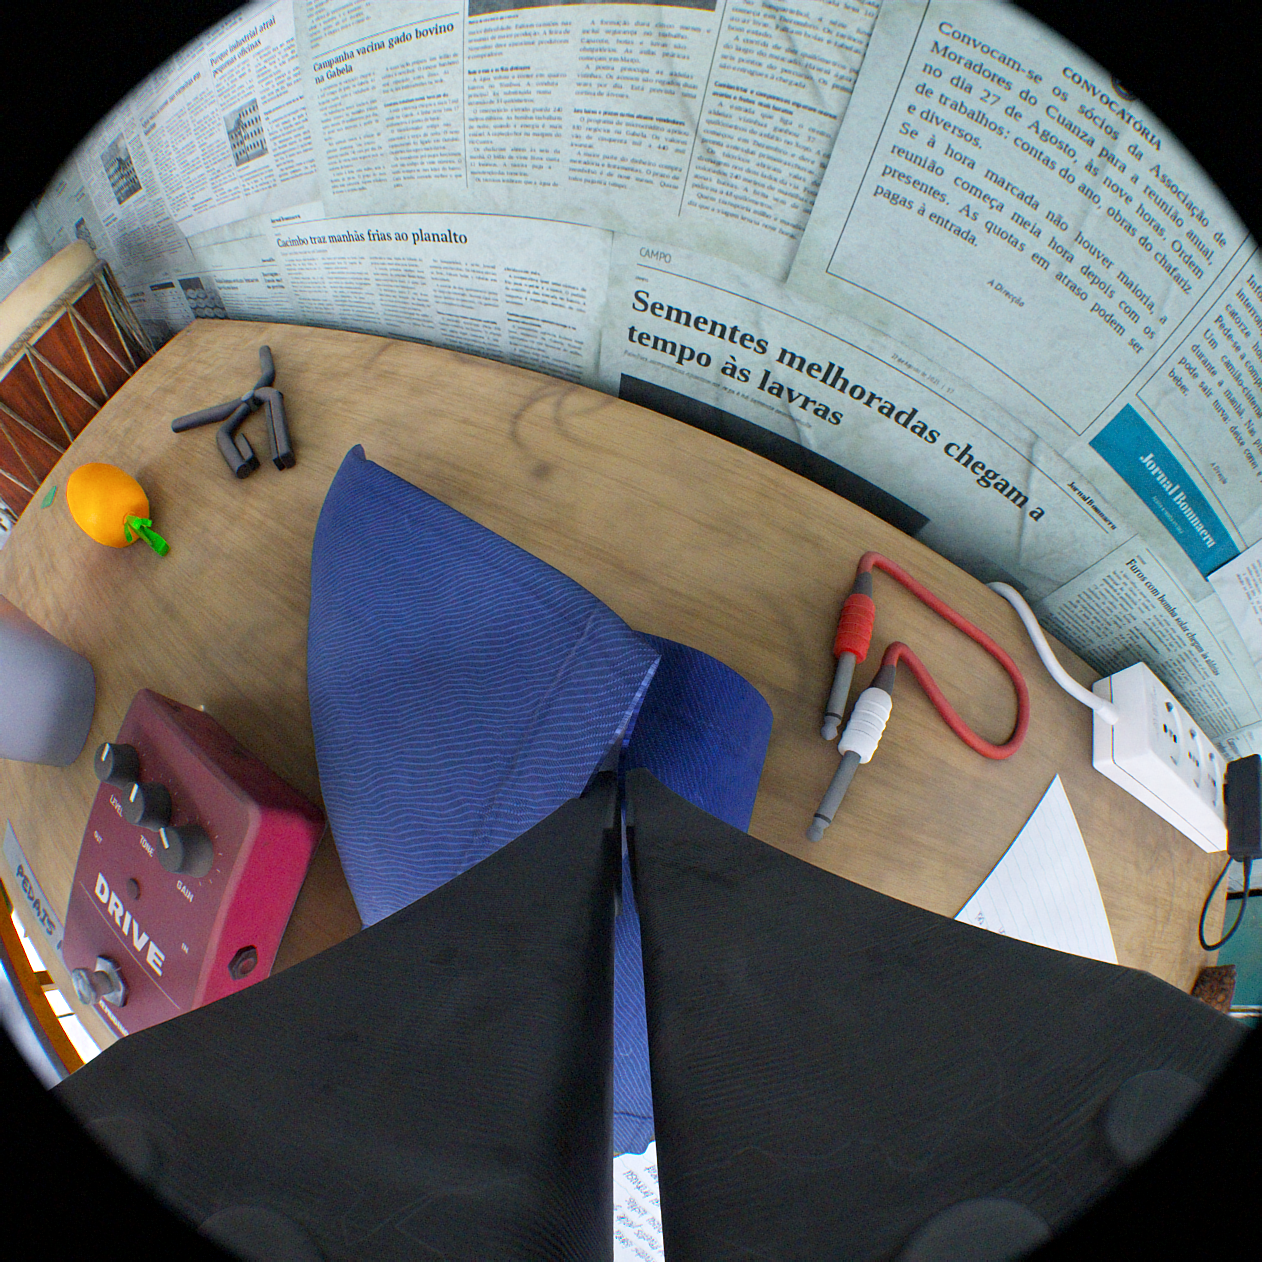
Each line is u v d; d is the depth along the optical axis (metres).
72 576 0.130
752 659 0.157
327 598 0.114
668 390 0.212
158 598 0.136
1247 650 0.099
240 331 0.222
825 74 0.057
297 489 0.166
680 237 0.137
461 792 0.085
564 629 0.084
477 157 0.119
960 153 0.061
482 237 0.161
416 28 0.053
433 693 0.095
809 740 0.148
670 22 0.053
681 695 0.114
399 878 0.085
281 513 0.160
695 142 0.097
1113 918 0.121
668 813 0.055
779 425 0.203
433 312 0.213
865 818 0.138
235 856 0.077
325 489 0.167
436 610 0.101
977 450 0.156
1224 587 0.096
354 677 0.103
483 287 0.189
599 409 0.199
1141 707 0.132
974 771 0.149
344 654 0.106
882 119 0.064
